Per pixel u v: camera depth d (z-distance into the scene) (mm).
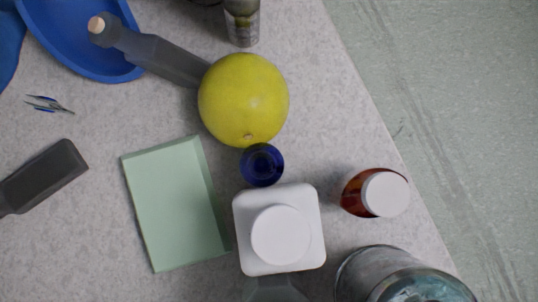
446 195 1395
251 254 385
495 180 1397
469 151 1399
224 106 428
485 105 1403
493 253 1392
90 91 494
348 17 1407
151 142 493
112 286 489
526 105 1404
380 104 1401
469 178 1397
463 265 1390
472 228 1393
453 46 1407
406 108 1401
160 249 476
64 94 494
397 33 1407
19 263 489
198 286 490
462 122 1401
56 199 491
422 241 493
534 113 1404
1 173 491
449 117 1401
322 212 493
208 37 497
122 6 464
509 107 1403
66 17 493
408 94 1402
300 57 497
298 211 356
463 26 1409
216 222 477
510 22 1410
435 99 1402
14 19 486
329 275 491
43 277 489
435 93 1403
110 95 494
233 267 490
